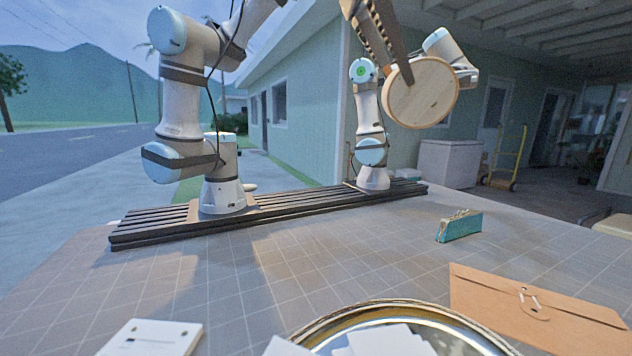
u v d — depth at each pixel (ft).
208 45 1.365
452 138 12.978
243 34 1.481
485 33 11.108
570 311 1.129
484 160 13.930
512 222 2.197
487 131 15.630
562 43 12.608
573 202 10.710
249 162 18.478
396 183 3.053
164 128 1.391
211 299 1.170
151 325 0.965
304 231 1.912
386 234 1.897
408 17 9.638
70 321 1.025
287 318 1.069
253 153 23.271
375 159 2.203
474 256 1.613
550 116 19.522
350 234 1.881
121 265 1.417
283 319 1.064
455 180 11.596
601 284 1.358
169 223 1.736
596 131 24.917
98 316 1.054
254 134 30.263
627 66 16.697
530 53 13.978
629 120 11.702
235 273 1.371
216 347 0.926
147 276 1.326
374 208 2.462
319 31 11.340
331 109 10.862
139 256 1.512
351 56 9.732
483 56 13.570
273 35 13.572
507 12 9.831
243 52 1.683
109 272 1.351
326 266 1.459
